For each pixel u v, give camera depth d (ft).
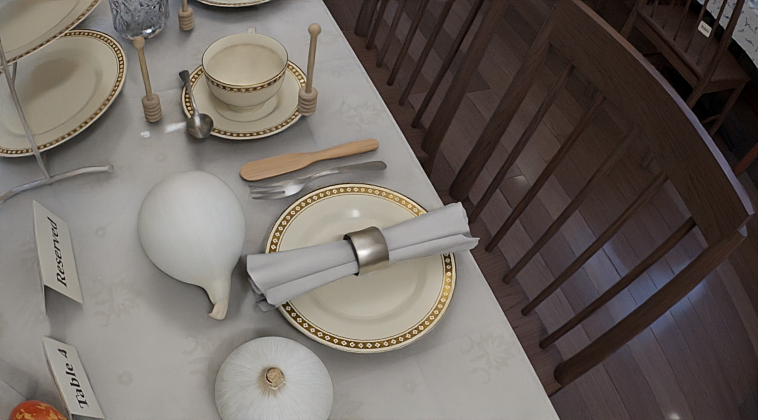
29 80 1.655
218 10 2.248
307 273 1.346
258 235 1.581
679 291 1.732
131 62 1.972
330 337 1.343
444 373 1.399
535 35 6.957
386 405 1.323
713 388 4.004
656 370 4.103
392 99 3.464
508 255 4.658
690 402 3.908
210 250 1.257
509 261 4.621
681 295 1.737
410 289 1.495
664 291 1.802
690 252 5.000
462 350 1.447
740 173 5.789
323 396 1.095
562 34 2.091
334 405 1.305
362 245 1.381
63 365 1.125
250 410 1.023
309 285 1.336
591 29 1.938
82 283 1.385
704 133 1.592
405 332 1.383
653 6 4.929
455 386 1.379
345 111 1.950
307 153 1.752
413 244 1.448
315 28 1.519
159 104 1.736
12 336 1.227
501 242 4.734
